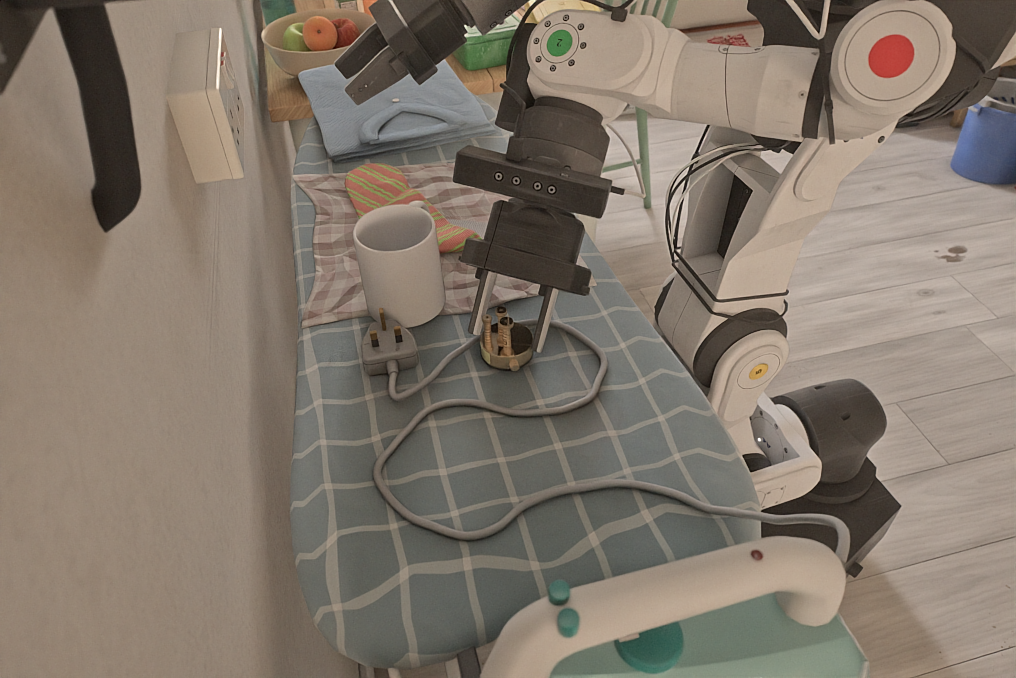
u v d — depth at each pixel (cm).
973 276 214.4
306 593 54.6
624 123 285.8
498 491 60.4
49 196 33.5
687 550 56.2
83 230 36.9
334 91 111.7
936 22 50.4
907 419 176.2
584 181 57.7
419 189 93.6
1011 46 51.7
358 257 70.7
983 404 179.1
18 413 26.9
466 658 51.6
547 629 39.0
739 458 62.5
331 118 105.3
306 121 141.4
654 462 62.2
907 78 52.0
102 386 35.4
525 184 58.7
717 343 100.4
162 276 49.8
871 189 248.7
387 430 65.2
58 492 28.8
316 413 66.9
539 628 39.2
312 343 73.6
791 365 189.9
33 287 30.1
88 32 33.3
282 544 75.4
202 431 52.4
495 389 68.6
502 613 53.1
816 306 206.3
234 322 72.7
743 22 357.4
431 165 97.9
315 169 97.9
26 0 29.6
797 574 40.8
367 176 95.2
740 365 99.9
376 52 76.6
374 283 71.2
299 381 70.0
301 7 172.4
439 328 74.8
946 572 147.5
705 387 110.5
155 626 36.2
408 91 110.6
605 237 231.9
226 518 54.4
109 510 33.4
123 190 38.6
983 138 241.3
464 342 73.2
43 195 32.8
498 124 71.0
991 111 234.3
